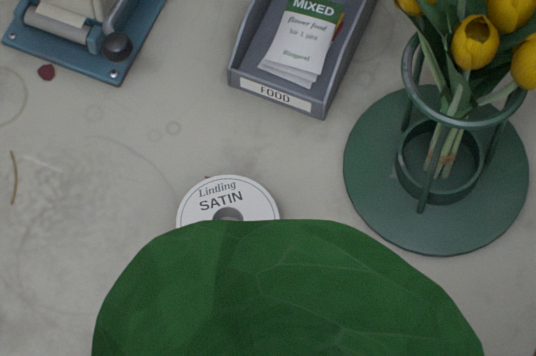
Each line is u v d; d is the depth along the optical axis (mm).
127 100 1108
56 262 1046
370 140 1087
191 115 1102
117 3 1058
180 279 670
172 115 1102
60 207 1066
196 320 713
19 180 1076
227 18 1143
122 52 1029
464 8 886
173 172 1080
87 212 1064
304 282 736
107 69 1112
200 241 667
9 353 1013
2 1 1150
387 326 739
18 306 1030
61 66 1119
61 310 1029
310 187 1075
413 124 1066
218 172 1080
